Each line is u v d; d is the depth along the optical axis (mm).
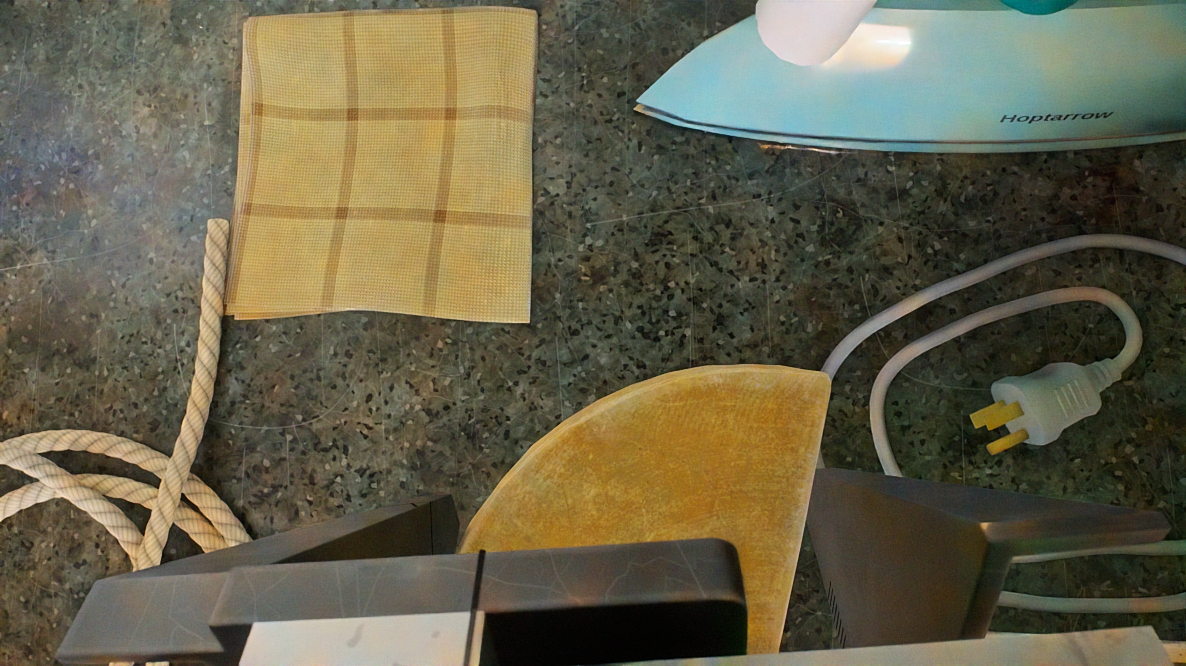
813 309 366
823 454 357
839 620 155
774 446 162
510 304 377
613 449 165
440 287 381
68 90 425
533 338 379
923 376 356
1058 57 303
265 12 416
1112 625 335
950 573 95
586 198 384
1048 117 331
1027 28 298
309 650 76
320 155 398
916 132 350
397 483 378
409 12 396
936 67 313
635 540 162
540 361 377
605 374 373
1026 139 352
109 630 85
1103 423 345
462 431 377
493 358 380
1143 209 354
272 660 75
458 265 382
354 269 387
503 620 78
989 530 84
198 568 95
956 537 92
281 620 79
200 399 382
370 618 78
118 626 85
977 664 73
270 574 83
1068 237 356
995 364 353
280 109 403
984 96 321
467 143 388
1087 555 339
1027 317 354
